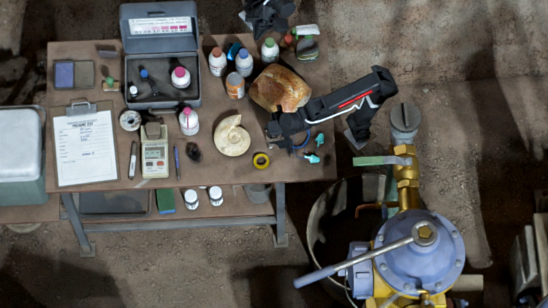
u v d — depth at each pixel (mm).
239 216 5414
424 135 5831
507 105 5886
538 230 5112
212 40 5146
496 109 5878
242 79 4955
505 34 5838
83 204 5412
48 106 5040
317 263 5270
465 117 5863
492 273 5594
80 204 5394
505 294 5559
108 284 5575
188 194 5327
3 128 5029
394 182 4990
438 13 5744
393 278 4296
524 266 5195
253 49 5131
